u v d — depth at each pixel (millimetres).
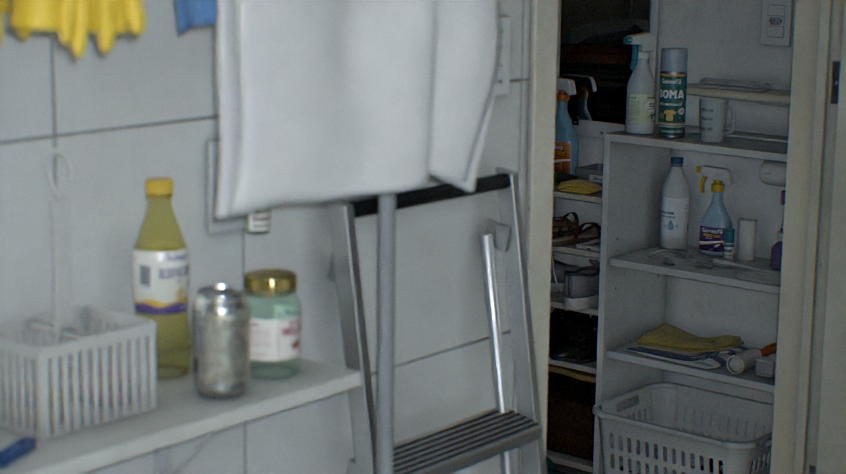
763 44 4223
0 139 1913
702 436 4038
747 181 4316
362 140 1595
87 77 1997
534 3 2642
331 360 2399
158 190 1990
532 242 2717
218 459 2251
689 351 4265
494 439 2533
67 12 1294
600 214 4621
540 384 2789
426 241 2529
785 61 4200
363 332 2327
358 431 2345
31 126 1944
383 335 2135
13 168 1934
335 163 1566
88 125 2007
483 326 2667
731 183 4277
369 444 2336
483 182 2541
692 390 4441
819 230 3611
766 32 4213
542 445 2637
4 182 1927
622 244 4315
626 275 4350
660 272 4181
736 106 4306
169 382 2009
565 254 4715
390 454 2168
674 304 4509
